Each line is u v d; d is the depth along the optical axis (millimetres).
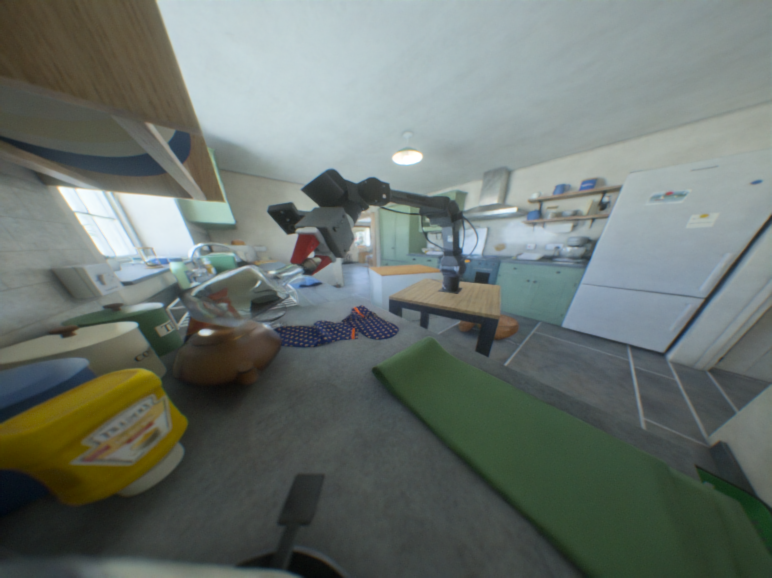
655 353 1429
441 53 855
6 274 269
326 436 207
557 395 259
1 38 134
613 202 1754
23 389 153
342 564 125
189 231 1433
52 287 324
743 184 1019
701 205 1125
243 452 192
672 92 1096
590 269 1563
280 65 904
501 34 779
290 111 1220
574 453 182
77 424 124
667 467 170
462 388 265
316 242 243
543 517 141
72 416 122
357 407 243
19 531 141
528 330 1818
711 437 799
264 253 2670
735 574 116
